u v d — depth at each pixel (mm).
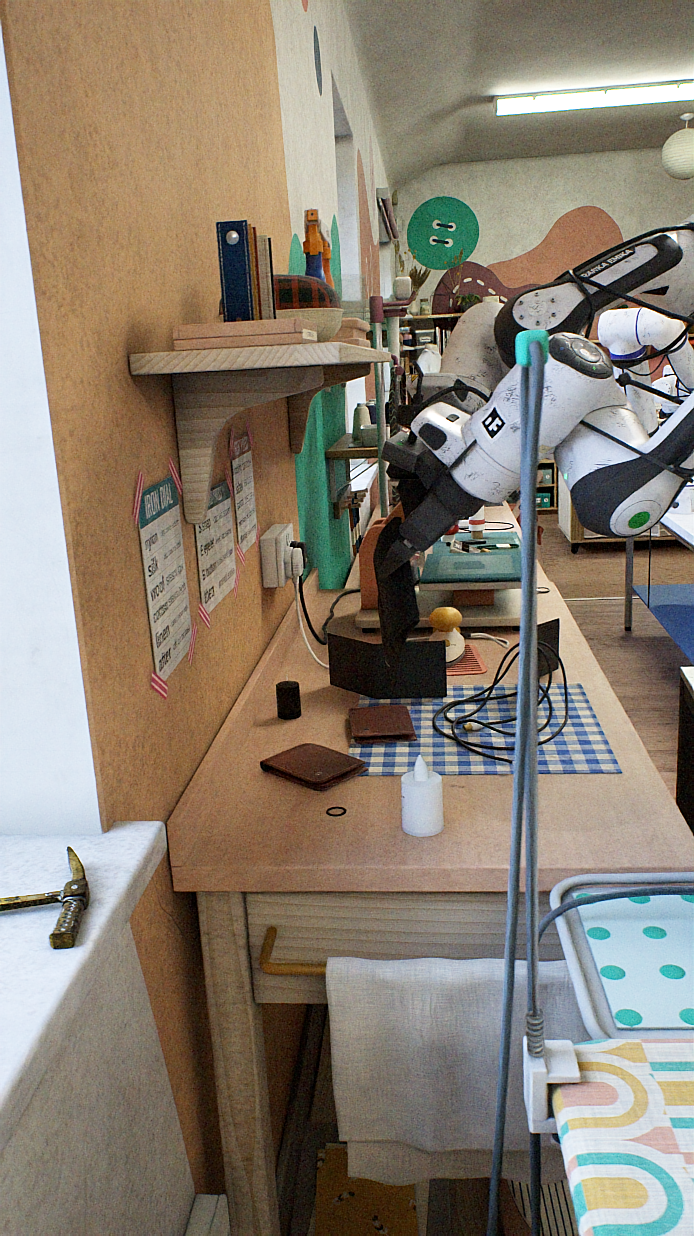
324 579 2491
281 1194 1534
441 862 993
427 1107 988
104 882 752
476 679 1552
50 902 715
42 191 734
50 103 754
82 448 801
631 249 1176
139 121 989
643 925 856
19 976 638
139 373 929
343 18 3625
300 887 1006
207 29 1315
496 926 1021
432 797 1038
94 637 817
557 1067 660
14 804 832
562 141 7659
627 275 1157
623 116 6951
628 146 7986
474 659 1643
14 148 698
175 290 1110
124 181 934
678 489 965
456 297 8420
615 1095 644
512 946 632
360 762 1217
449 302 8477
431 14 4405
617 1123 620
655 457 933
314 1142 1479
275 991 1066
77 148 810
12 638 793
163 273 1062
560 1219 1192
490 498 1028
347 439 2949
